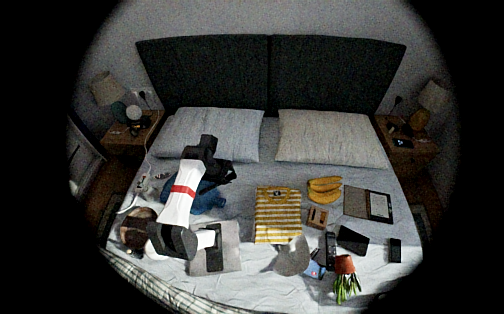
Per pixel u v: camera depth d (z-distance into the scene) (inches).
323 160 38.13
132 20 36.14
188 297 20.76
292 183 37.16
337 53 38.58
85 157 59.29
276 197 33.39
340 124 41.67
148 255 24.57
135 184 36.79
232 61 41.14
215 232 24.99
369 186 36.39
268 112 55.03
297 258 26.98
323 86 45.05
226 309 20.65
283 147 39.22
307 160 38.56
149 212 32.47
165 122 50.65
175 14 35.86
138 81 49.07
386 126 50.58
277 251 28.54
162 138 40.83
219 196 35.30
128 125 48.55
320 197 32.80
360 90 45.26
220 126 41.30
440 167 56.26
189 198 17.29
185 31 38.77
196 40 37.73
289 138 40.41
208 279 25.55
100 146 67.95
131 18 35.75
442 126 56.01
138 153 49.68
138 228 30.30
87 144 58.23
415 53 39.16
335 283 23.87
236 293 24.30
